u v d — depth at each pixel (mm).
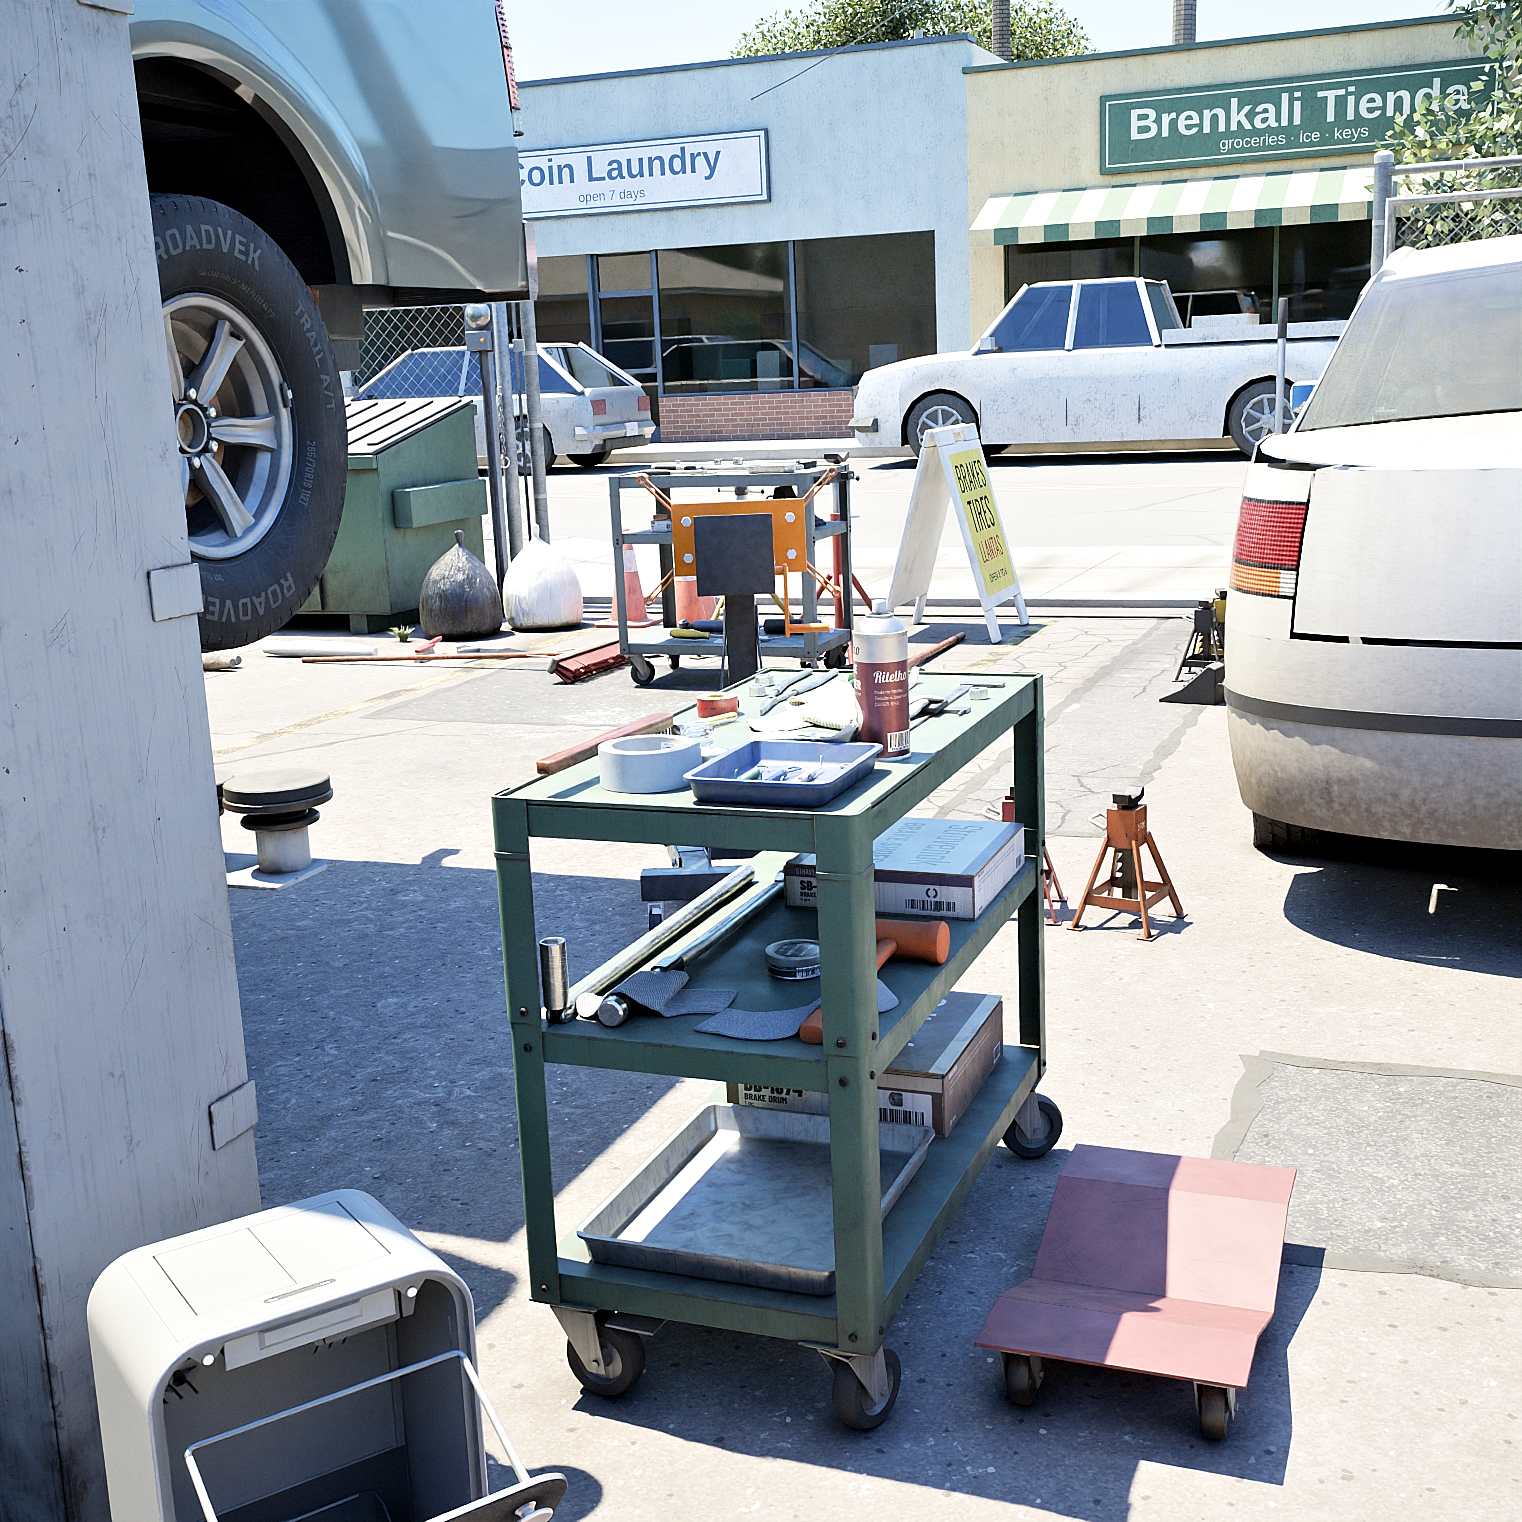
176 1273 1423
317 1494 1581
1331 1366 2211
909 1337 2312
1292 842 4371
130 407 1779
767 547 3905
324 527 3356
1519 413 3794
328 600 8844
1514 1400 2129
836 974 1938
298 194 3425
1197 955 3696
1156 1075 3101
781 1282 2088
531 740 6135
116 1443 1426
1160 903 4049
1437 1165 2727
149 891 1829
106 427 1749
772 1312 2066
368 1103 3131
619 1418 2164
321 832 5015
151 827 1828
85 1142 1760
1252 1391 2165
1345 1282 2403
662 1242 2222
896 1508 1975
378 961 3887
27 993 1682
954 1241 2555
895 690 2145
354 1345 1581
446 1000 3626
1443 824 3507
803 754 2147
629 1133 2960
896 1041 2074
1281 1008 3386
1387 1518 1928
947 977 2266
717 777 2063
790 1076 1993
